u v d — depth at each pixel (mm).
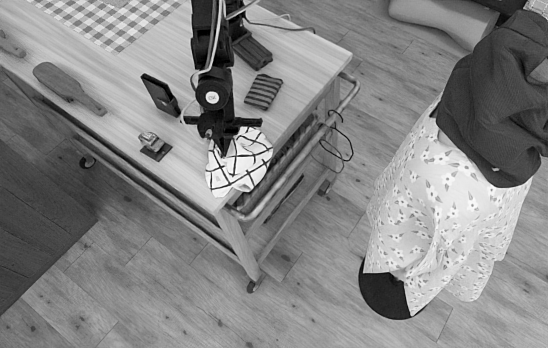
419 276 833
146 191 1625
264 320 1612
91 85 1114
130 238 1766
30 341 1553
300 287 1680
